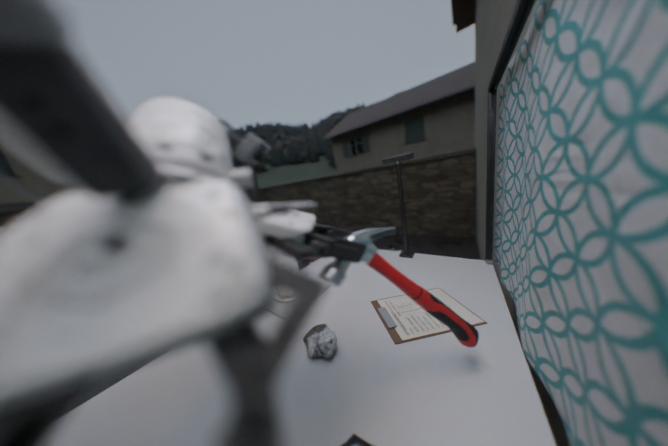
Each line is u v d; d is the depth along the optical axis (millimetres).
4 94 55
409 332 420
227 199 98
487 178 620
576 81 198
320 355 382
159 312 57
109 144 70
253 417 57
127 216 80
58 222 75
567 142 216
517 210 435
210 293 63
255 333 84
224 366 60
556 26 232
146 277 64
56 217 77
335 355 390
